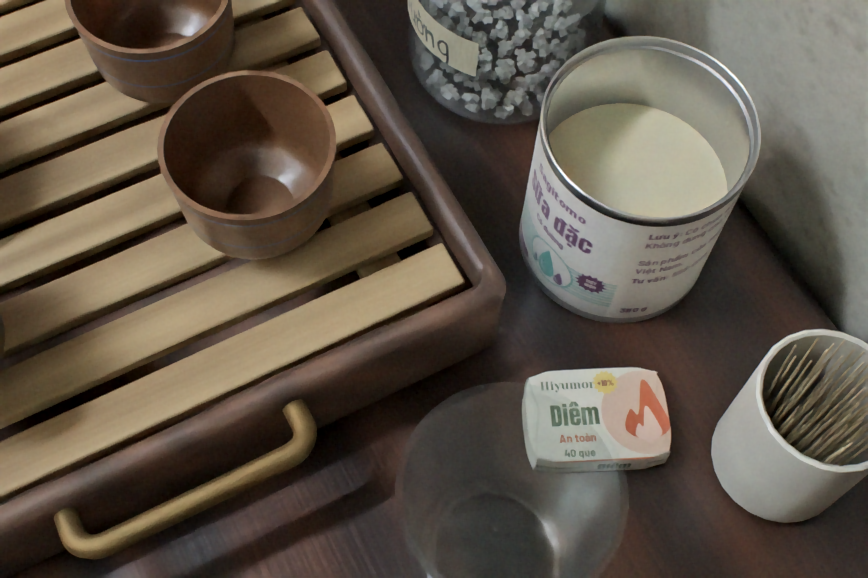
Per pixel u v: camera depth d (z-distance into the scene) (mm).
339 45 455
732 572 409
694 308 455
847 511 419
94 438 384
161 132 383
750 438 381
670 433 418
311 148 413
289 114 407
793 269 493
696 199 428
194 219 382
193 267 414
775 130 462
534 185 420
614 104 446
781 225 487
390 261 423
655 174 433
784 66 438
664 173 433
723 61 476
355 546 410
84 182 429
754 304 457
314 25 472
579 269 423
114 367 395
